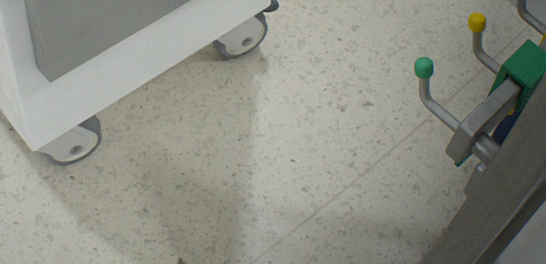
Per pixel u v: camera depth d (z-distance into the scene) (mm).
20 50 889
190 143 1207
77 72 990
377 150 1185
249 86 1274
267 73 1290
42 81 955
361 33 1341
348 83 1271
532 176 304
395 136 1200
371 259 1065
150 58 1081
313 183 1152
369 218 1109
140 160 1189
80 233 1111
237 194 1146
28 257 1087
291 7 1384
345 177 1156
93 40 914
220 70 1297
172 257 1083
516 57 356
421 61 426
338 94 1258
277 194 1143
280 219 1116
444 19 1357
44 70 905
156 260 1081
